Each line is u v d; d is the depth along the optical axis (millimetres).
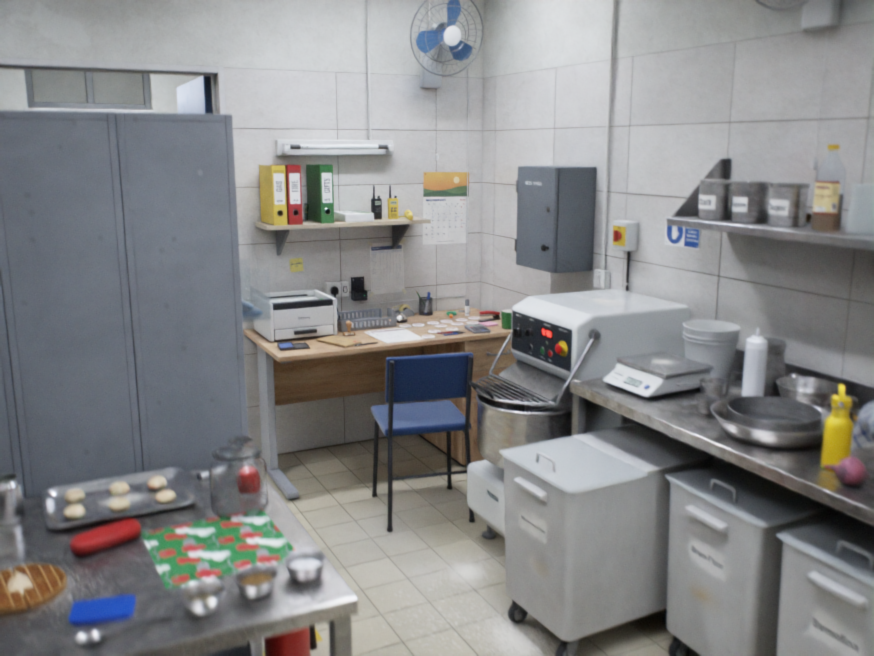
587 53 3992
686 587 2725
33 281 2137
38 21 3838
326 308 4301
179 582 1757
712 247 3385
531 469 2829
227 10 4192
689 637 2740
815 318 2973
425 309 4905
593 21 3929
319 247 4640
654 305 3453
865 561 2180
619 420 3420
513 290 4804
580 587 2745
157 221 2243
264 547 1910
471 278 5107
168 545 1920
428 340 4268
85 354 2226
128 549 1903
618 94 3818
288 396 4551
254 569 1750
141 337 2281
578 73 4070
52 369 2196
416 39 4411
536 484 2799
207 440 2418
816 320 2970
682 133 3477
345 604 1692
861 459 2370
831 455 2267
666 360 3106
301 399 4588
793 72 2959
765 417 2685
